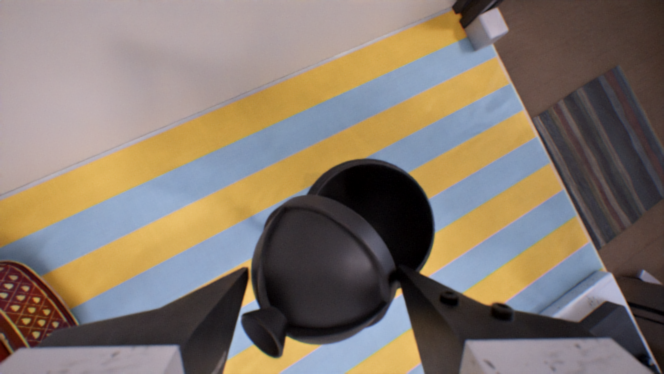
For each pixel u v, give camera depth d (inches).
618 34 59.25
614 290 12.60
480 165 12.55
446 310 3.40
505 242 12.49
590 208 54.30
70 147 8.54
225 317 3.92
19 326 7.66
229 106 10.73
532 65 54.56
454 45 12.76
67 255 9.39
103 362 2.49
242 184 10.60
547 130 53.80
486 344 2.71
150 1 5.29
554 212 13.08
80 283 9.40
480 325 3.06
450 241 12.00
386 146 11.79
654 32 61.21
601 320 11.68
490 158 12.67
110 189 9.77
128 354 2.57
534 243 12.76
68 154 8.85
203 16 6.26
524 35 54.75
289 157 11.00
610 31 58.90
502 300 12.25
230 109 10.73
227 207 10.44
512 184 12.78
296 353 10.51
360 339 10.98
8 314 7.61
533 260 12.68
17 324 7.64
